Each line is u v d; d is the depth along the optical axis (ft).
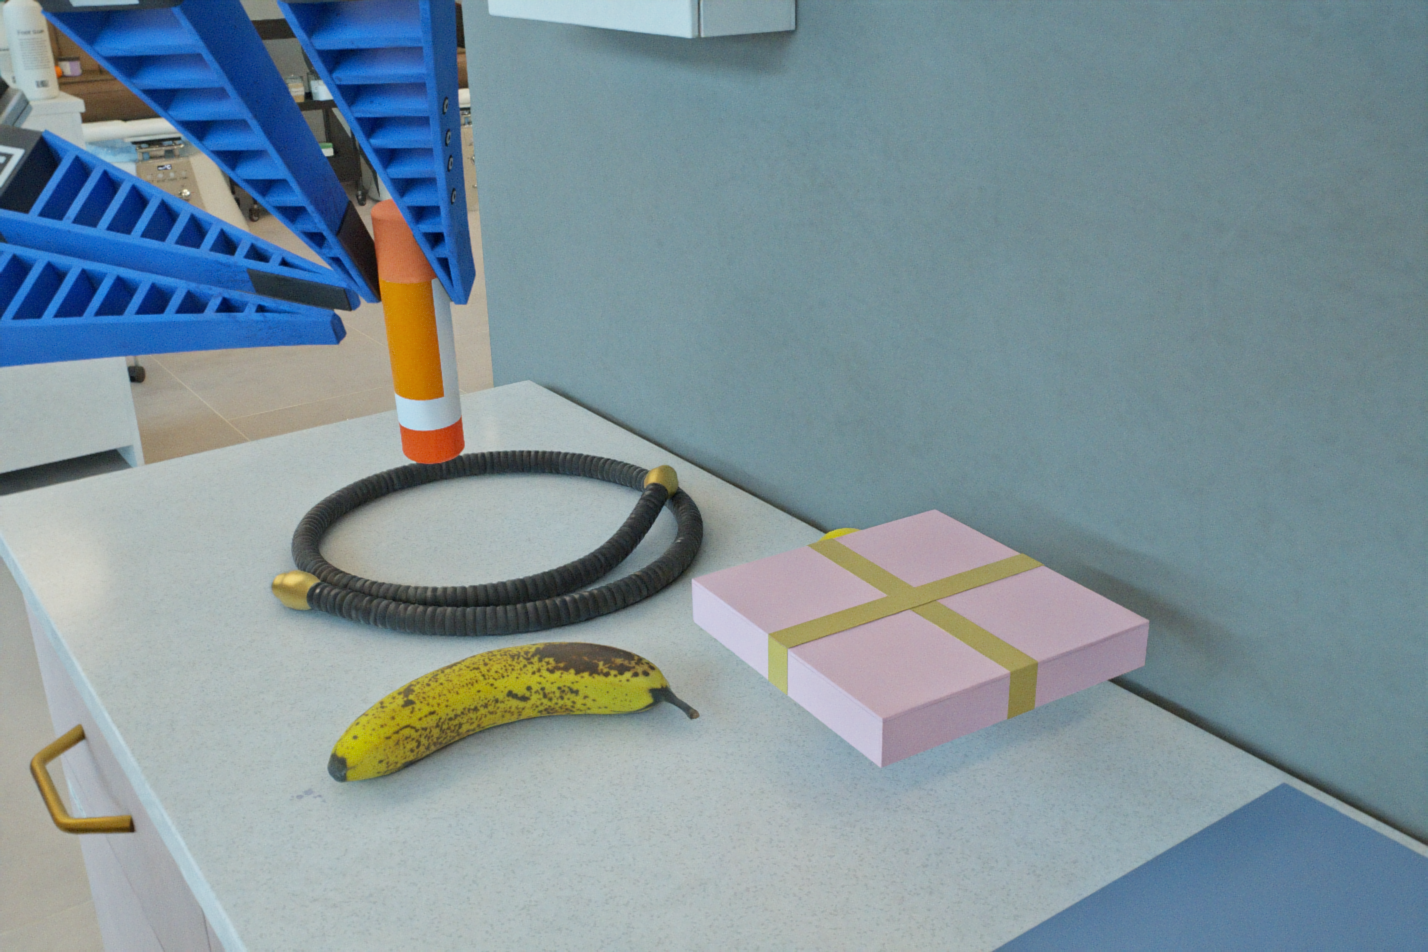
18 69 10.318
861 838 2.103
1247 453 2.211
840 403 3.028
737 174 3.138
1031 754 2.300
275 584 2.805
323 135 25.705
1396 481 2.015
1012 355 2.577
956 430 2.748
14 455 10.861
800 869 2.038
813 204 2.945
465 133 20.666
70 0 1.116
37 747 7.752
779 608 2.210
